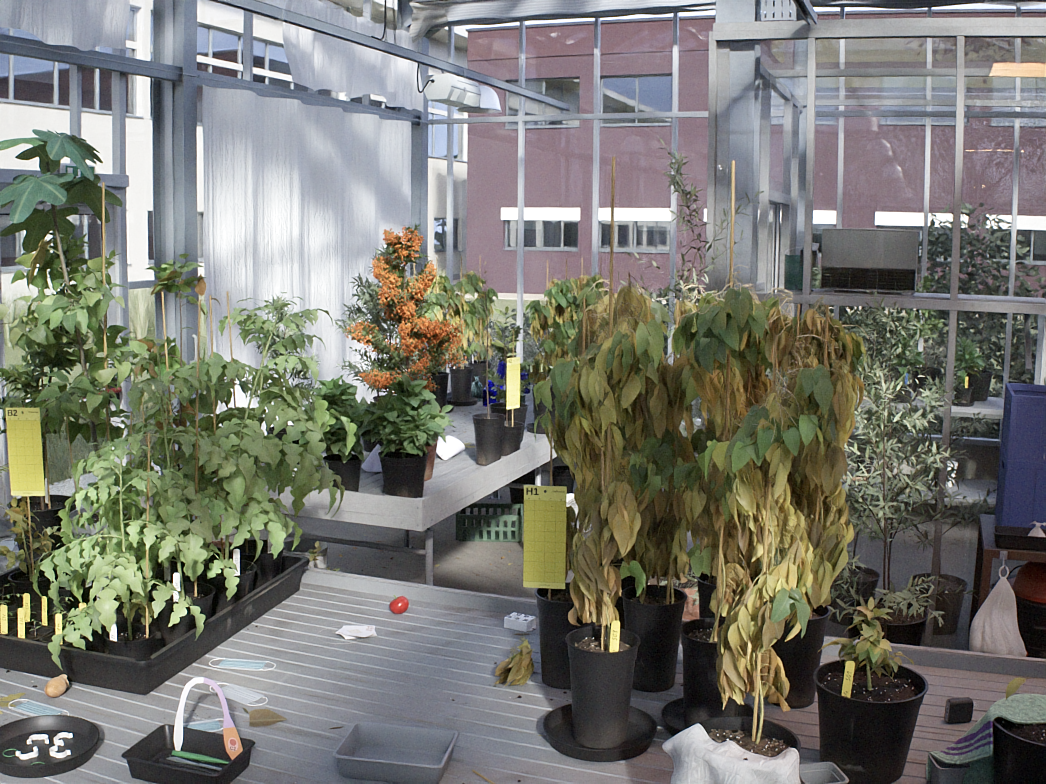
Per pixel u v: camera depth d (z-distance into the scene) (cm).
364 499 440.5
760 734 195.7
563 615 257.1
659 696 257.0
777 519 195.4
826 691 211.0
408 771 212.3
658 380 245.9
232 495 277.3
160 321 607.7
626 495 222.3
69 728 230.5
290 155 664.1
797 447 180.8
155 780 209.5
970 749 200.1
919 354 683.4
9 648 260.4
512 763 223.2
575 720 231.4
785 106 682.0
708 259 491.3
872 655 210.6
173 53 584.7
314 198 705.8
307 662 276.2
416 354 544.2
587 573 222.1
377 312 544.0
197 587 290.0
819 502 249.9
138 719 239.0
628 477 227.8
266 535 667.0
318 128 700.9
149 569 276.0
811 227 472.2
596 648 232.1
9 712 238.9
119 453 243.9
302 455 310.9
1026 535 408.0
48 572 244.4
